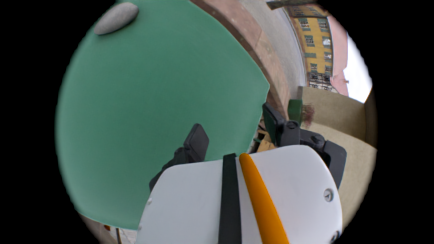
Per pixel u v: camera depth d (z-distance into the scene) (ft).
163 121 0.597
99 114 0.293
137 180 0.540
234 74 0.851
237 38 0.942
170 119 0.625
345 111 5.863
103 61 0.197
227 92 0.860
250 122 1.205
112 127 0.377
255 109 1.203
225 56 0.730
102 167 0.332
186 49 0.528
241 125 1.109
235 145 1.138
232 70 0.823
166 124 0.616
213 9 0.529
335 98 7.700
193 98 0.686
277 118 0.206
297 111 2.221
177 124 0.665
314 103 11.419
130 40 0.265
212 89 0.759
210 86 0.740
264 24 4.233
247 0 2.494
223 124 0.934
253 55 1.151
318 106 10.723
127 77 0.366
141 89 0.450
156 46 0.400
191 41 0.521
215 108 0.829
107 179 0.357
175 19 0.364
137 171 0.535
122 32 0.185
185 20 0.407
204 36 0.555
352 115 4.420
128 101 0.417
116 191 0.407
